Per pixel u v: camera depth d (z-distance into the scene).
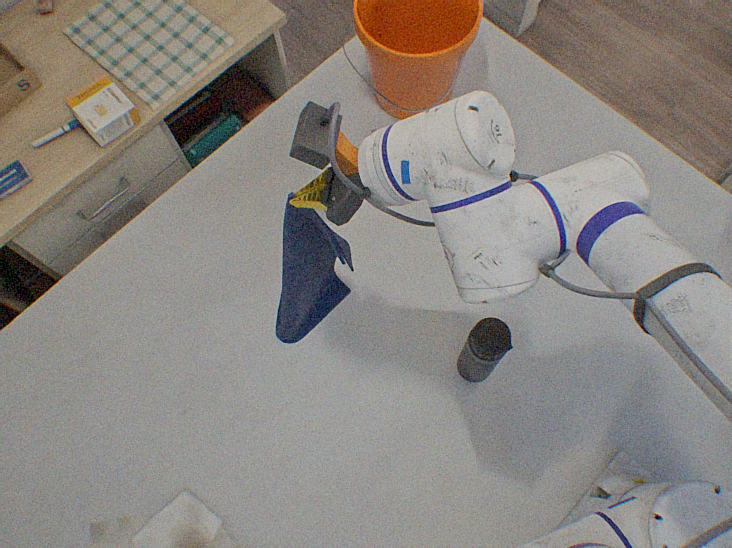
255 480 1.190
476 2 1.260
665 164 1.411
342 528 1.154
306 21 2.636
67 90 1.440
